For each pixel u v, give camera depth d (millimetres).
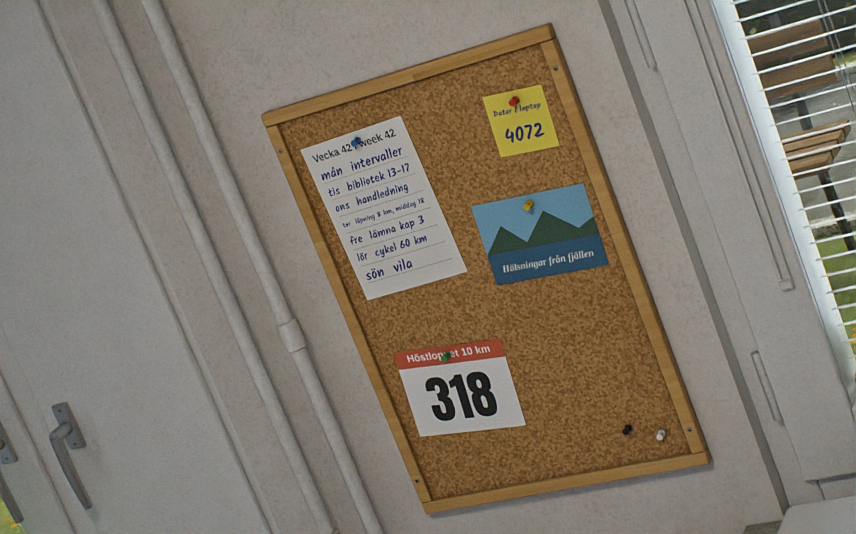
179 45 2232
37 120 2377
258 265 2253
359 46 2140
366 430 2347
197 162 2288
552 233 2123
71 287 2462
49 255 2455
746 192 2045
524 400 2226
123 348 2469
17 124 2392
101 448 2552
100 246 2417
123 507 2578
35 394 2560
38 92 2360
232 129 2249
